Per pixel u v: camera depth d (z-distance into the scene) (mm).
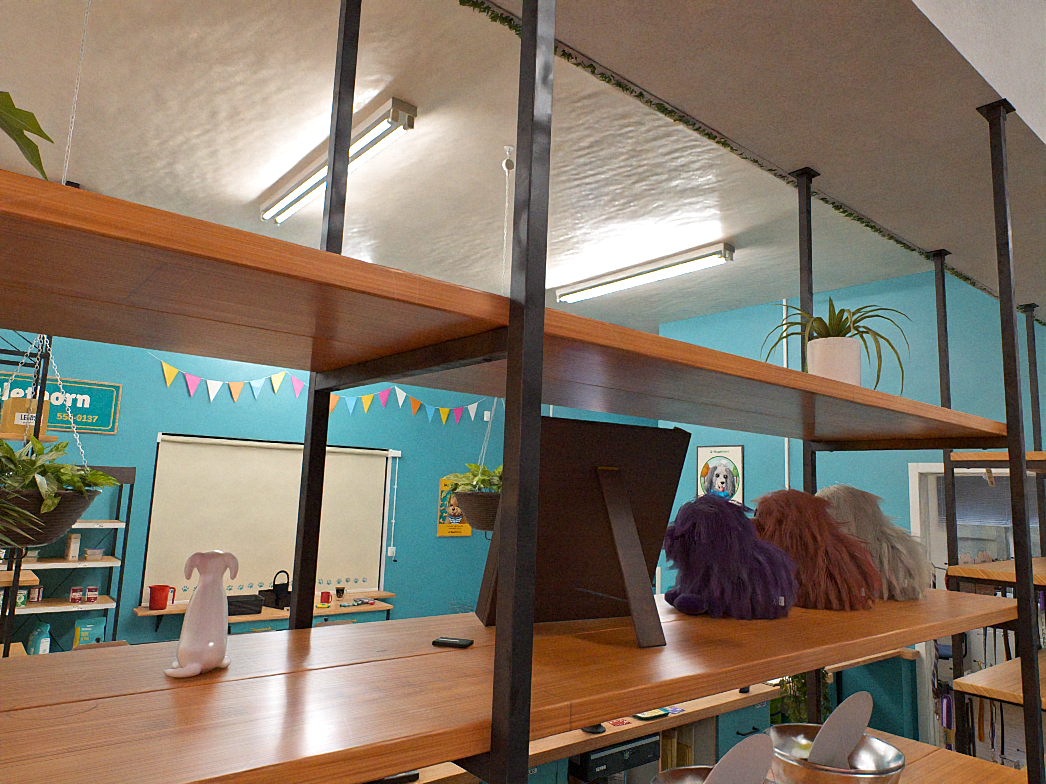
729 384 968
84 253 498
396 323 678
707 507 1191
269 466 6526
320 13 2338
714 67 1508
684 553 1210
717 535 1168
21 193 433
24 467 1814
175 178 3684
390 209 3988
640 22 1373
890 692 4429
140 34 2487
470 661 816
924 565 1487
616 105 2825
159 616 5719
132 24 2434
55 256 507
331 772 524
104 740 532
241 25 2416
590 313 6147
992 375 4317
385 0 2263
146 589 5793
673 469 1113
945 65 1470
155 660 767
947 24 1392
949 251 2547
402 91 2784
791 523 1323
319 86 2771
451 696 678
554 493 1016
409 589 7264
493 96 2794
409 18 2346
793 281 5020
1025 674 1440
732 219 3940
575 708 680
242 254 515
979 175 1953
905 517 4606
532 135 674
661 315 6121
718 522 1178
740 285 5164
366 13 2329
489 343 686
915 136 1759
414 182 3619
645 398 1144
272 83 2763
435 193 3745
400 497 7290
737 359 902
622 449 1055
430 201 3854
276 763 502
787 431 1611
